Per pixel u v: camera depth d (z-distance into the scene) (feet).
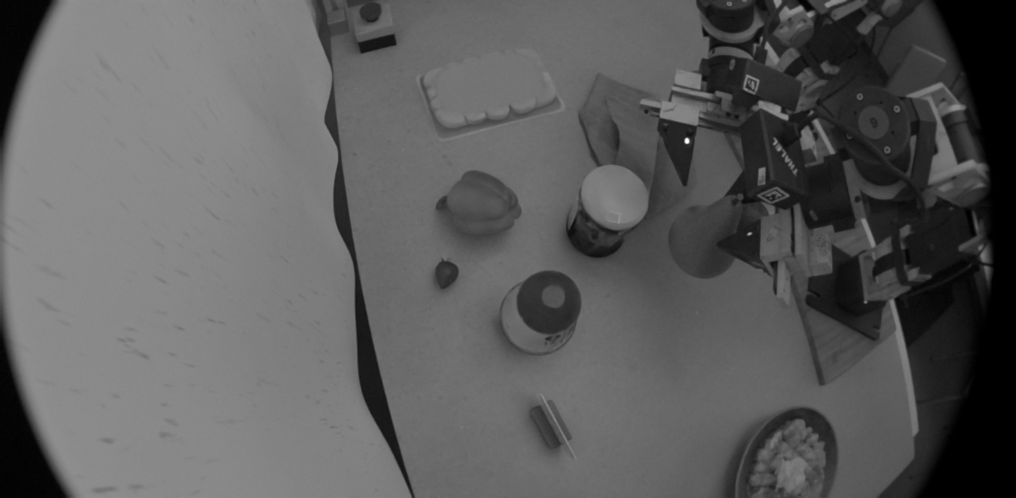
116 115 0.480
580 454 1.775
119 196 0.492
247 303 0.926
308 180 1.760
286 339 1.133
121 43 0.466
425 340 1.942
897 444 1.677
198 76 0.758
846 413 1.788
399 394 1.854
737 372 1.899
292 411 1.026
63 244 0.354
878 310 1.910
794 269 1.079
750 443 1.647
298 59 1.885
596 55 2.542
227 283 0.841
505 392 1.871
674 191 2.152
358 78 2.443
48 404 0.261
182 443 0.511
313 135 1.872
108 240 0.457
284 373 1.068
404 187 2.198
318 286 1.502
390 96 2.395
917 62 3.507
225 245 0.856
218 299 0.789
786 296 1.045
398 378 1.879
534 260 2.082
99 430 0.336
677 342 1.954
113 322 0.443
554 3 2.706
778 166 0.916
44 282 0.308
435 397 1.855
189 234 0.706
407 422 1.812
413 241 2.101
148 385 0.488
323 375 1.396
